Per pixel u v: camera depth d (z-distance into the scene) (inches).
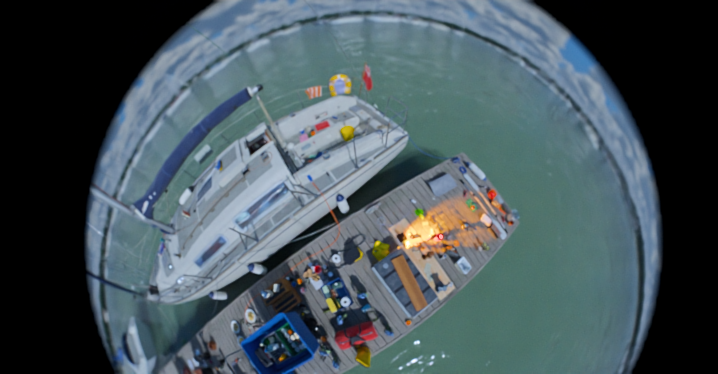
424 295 84.28
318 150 126.51
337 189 94.03
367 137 92.27
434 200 106.65
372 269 94.19
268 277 93.23
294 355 64.51
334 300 86.02
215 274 73.72
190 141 38.32
